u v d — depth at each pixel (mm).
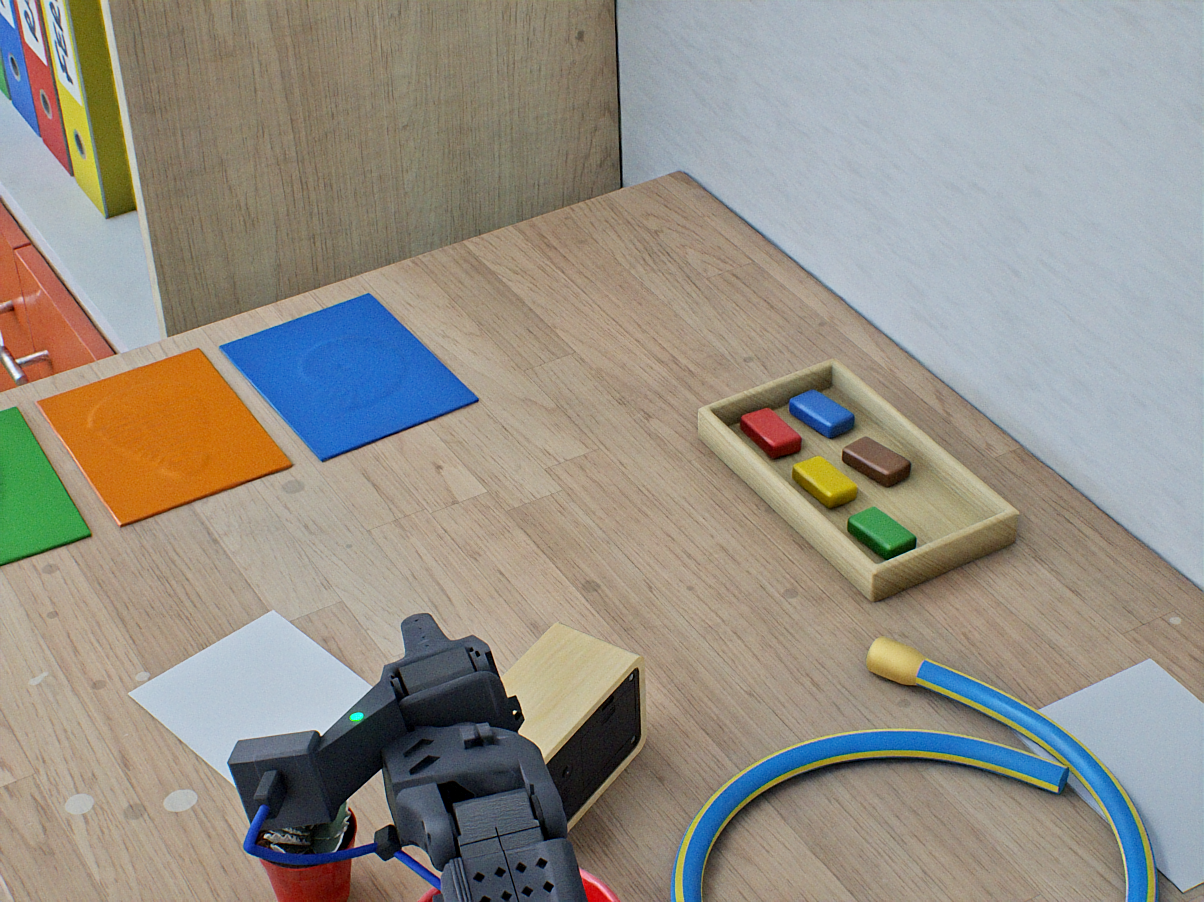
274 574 1480
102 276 2027
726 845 1284
